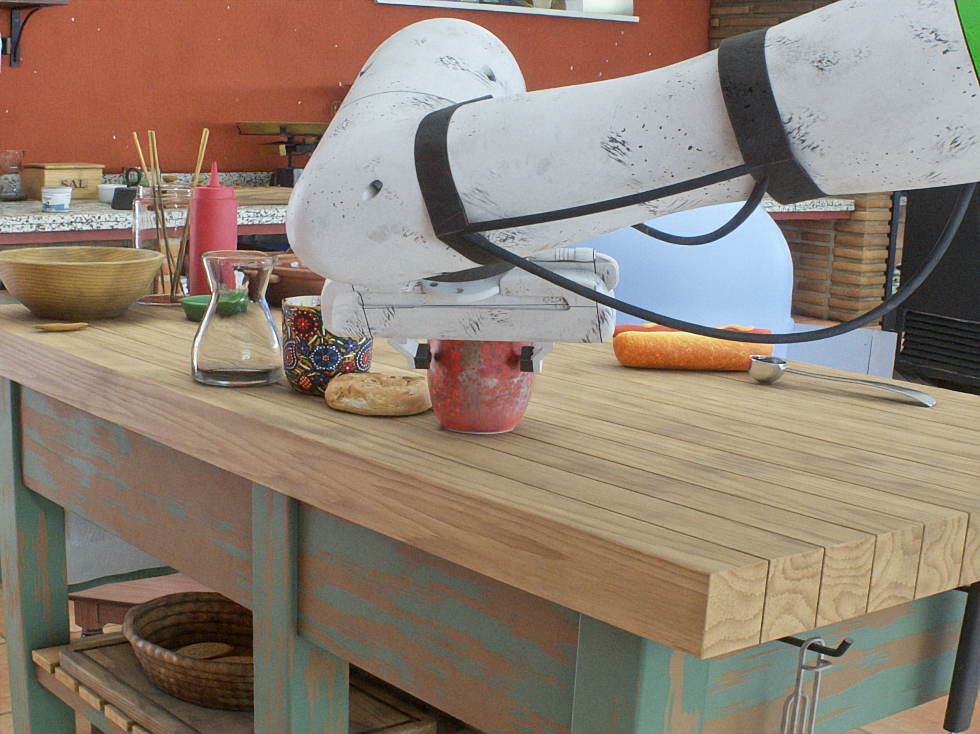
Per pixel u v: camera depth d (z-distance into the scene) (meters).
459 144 0.789
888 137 0.694
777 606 0.867
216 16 3.732
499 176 0.779
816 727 1.057
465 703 1.085
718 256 2.606
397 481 1.052
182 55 3.702
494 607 1.046
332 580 1.208
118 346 1.524
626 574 0.880
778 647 1.010
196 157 3.785
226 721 1.528
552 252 1.045
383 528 1.072
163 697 1.584
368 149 0.819
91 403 1.444
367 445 1.117
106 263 1.640
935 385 5.230
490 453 1.103
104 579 1.960
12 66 3.448
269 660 1.288
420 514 1.035
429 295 1.076
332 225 0.823
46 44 3.491
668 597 0.854
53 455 1.634
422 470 1.046
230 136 3.827
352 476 1.096
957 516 0.957
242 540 1.317
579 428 1.198
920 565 0.944
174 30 3.674
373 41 4.012
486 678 1.062
